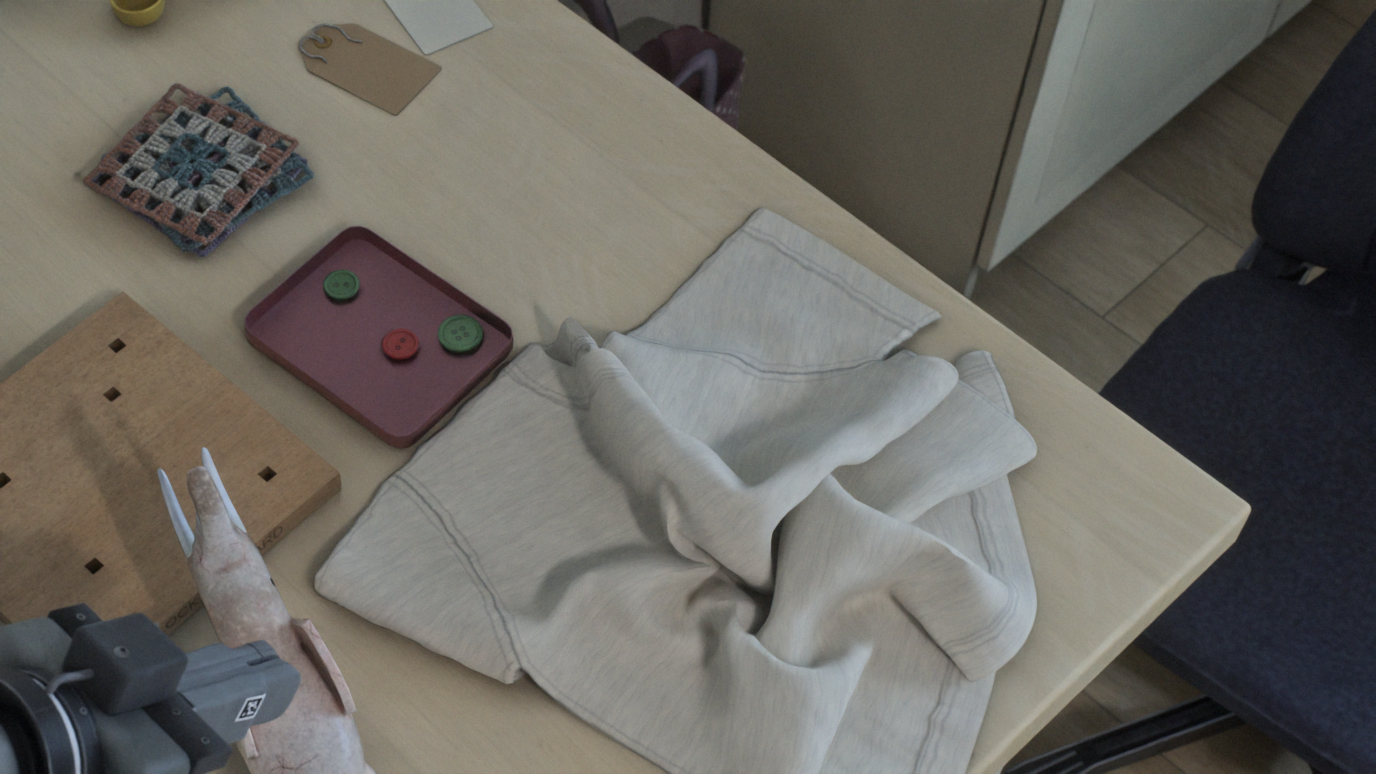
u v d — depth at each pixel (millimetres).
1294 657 1553
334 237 1297
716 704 1104
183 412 1222
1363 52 1573
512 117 1369
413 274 1292
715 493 1109
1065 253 2374
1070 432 1212
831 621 1131
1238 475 1643
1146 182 2427
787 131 2384
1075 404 1223
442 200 1331
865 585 1116
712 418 1212
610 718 1116
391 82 1389
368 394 1243
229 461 1201
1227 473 1645
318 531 1195
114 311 1266
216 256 1313
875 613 1141
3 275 1311
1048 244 2382
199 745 811
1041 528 1177
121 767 786
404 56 1402
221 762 817
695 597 1150
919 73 2145
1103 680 2070
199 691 857
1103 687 2066
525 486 1200
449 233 1316
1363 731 1516
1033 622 1132
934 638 1123
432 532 1180
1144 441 1207
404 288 1287
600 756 1109
